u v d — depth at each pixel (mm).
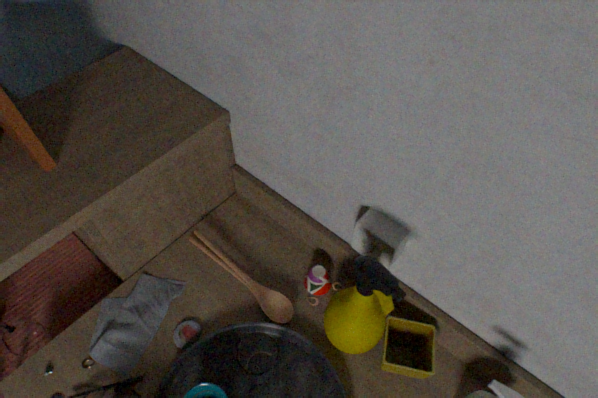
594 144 373
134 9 814
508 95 400
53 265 1020
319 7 492
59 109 808
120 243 785
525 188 453
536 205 457
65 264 1019
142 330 788
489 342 690
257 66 652
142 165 718
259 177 903
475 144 462
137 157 730
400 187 597
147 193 766
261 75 660
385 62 476
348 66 519
